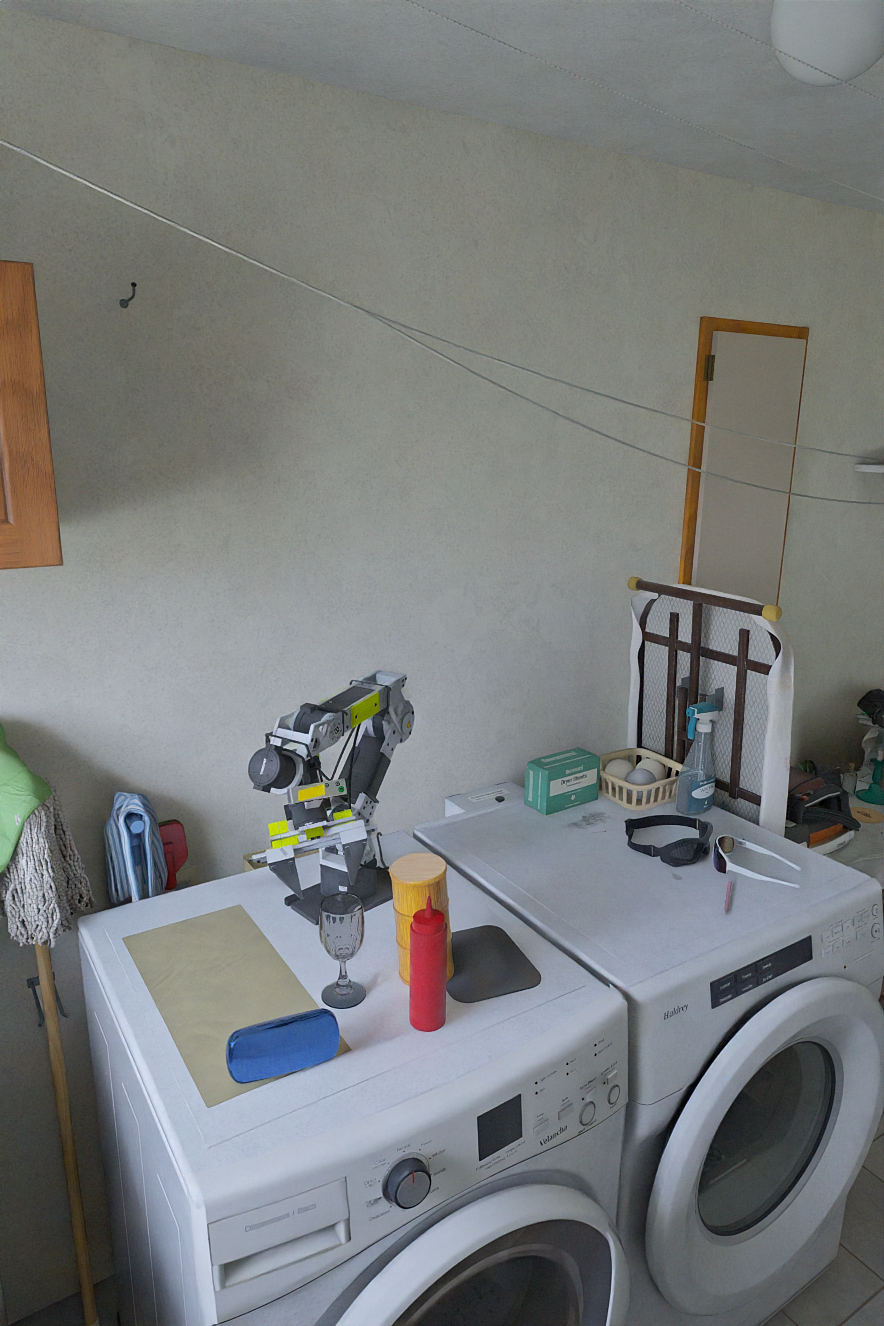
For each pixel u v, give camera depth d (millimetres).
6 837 1457
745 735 2037
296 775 1397
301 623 1828
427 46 1446
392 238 1745
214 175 1541
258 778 1367
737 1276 1613
